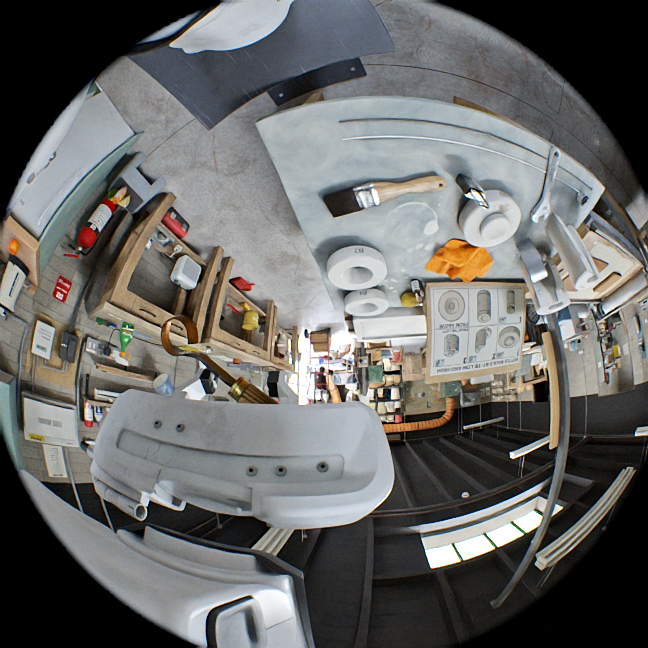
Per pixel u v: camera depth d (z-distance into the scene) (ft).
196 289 5.242
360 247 1.364
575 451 3.536
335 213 1.094
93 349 2.012
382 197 0.946
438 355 1.953
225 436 0.293
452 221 1.085
